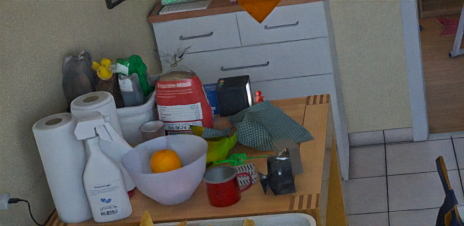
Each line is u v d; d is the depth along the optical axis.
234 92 2.463
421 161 3.597
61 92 2.453
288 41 3.323
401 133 3.783
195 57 3.405
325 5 3.332
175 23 3.356
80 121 1.937
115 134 2.046
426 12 5.372
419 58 3.625
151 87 2.471
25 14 2.264
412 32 3.579
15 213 2.085
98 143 1.964
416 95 3.696
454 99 4.133
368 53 3.657
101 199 1.996
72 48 2.573
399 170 3.558
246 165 2.128
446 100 4.139
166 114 2.367
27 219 2.147
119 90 2.436
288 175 1.978
